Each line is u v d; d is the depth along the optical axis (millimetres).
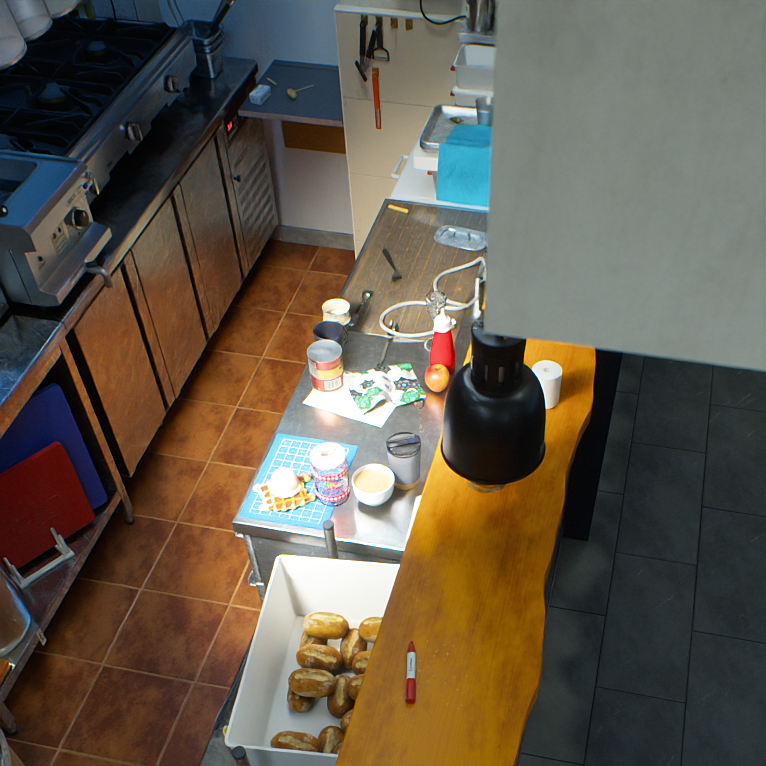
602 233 544
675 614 3193
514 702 1632
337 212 4331
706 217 523
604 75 476
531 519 1883
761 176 499
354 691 2012
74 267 2798
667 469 3600
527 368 1637
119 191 3175
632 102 483
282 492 2229
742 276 546
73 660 3090
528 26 465
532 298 588
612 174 515
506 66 482
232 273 3909
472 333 1535
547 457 1986
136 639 3139
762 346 580
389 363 2562
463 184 3022
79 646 3123
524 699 1635
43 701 2998
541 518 1884
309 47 3769
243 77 3663
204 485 3558
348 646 2126
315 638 2134
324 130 4018
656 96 478
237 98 3635
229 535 3409
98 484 3154
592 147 506
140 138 3178
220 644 3126
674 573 3298
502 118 504
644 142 498
